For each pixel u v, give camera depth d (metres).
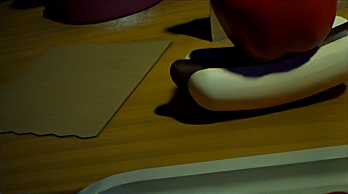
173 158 0.381
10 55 0.654
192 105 0.439
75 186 0.382
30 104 0.515
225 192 0.310
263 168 0.300
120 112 0.460
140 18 0.652
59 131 0.453
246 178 0.306
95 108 0.474
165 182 0.315
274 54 0.358
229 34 0.379
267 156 0.305
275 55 0.360
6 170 0.424
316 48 0.372
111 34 0.630
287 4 0.329
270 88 0.379
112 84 0.507
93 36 0.639
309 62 0.371
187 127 0.412
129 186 0.320
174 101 0.452
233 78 0.378
